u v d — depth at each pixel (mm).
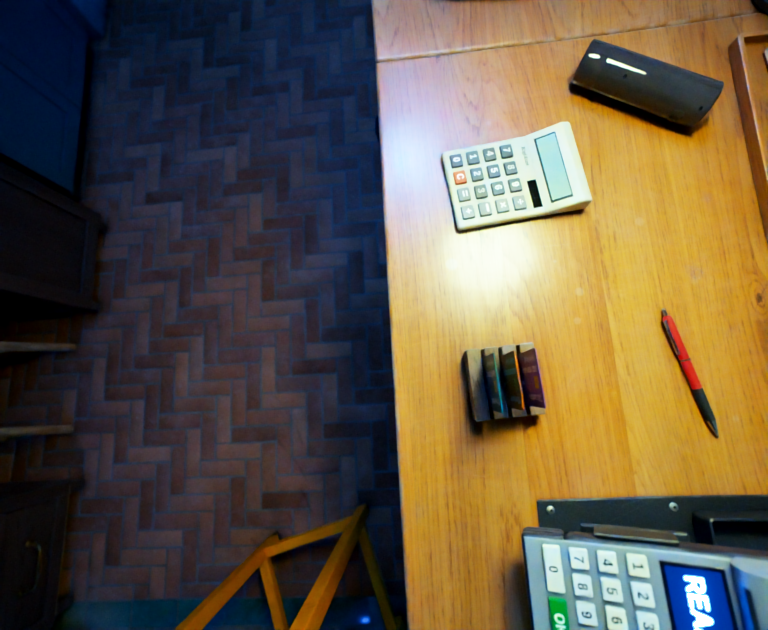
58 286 1329
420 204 496
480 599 410
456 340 461
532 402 389
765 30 476
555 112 502
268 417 1387
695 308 443
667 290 449
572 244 469
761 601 271
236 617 1279
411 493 436
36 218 1268
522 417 439
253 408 1398
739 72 478
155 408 1433
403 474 440
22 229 1221
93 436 1435
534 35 526
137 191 1609
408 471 440
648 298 449
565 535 350
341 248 1477
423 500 433
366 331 1412
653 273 454
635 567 314
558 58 516
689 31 505
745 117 470
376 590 1132
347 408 1367
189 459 1387
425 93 525
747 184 463
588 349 446
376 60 544
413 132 516
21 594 1143
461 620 408
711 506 403
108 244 1576
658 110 465
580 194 451
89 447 1429
